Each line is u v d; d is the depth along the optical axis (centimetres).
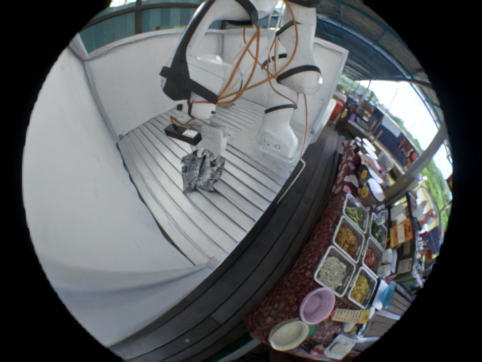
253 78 77.4
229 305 76.6
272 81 36.8
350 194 92.6
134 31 44.3
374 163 106.7
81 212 5.5
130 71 38.7
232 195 43.4
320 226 98.1
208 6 7.7
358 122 406.3
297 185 158.7
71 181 5.7
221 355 38.1
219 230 37.3
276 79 33.4
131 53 31.0
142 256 11.5
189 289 8.6
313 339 25.6
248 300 81.3
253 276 95.1
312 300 47.7
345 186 105.5
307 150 204.3
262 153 54.4
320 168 181.7
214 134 34.5
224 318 67.6
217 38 61.1
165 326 50.9
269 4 8.4
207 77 18.6
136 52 32.9
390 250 50.2
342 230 76.3
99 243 5.8
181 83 16.8
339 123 273.2
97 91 28.4
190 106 30.2
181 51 13.3
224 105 80.8
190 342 43.8
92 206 8.0
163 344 33.5
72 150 7.4
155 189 41.8
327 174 175.6
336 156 199.2
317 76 24.6
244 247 111.6
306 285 56.5
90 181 10.6
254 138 60.2
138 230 17.8
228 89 22.7
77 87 9.3
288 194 149.8
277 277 94.3
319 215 129.3
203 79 18.5
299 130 73.0
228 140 57.8
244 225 37.6
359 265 56.4
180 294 6.6
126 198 23.1
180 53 13.5
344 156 160.5
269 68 33.9
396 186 71.9
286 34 19.9
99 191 12.3
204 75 18.1
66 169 5.3
